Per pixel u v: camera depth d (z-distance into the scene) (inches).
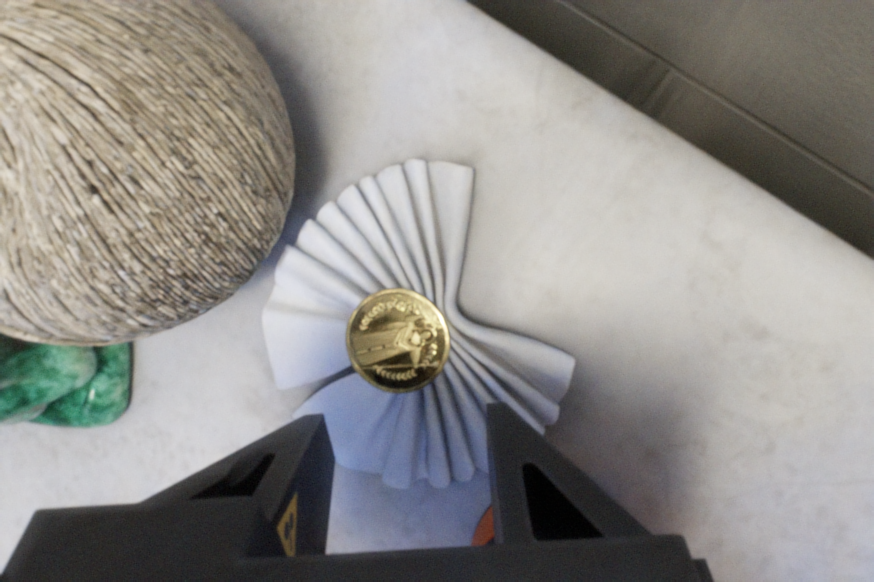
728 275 5.87
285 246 6.38
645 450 6.23
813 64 10.37
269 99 5.15
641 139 5.92
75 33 3.85
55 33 3.80
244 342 6.91
